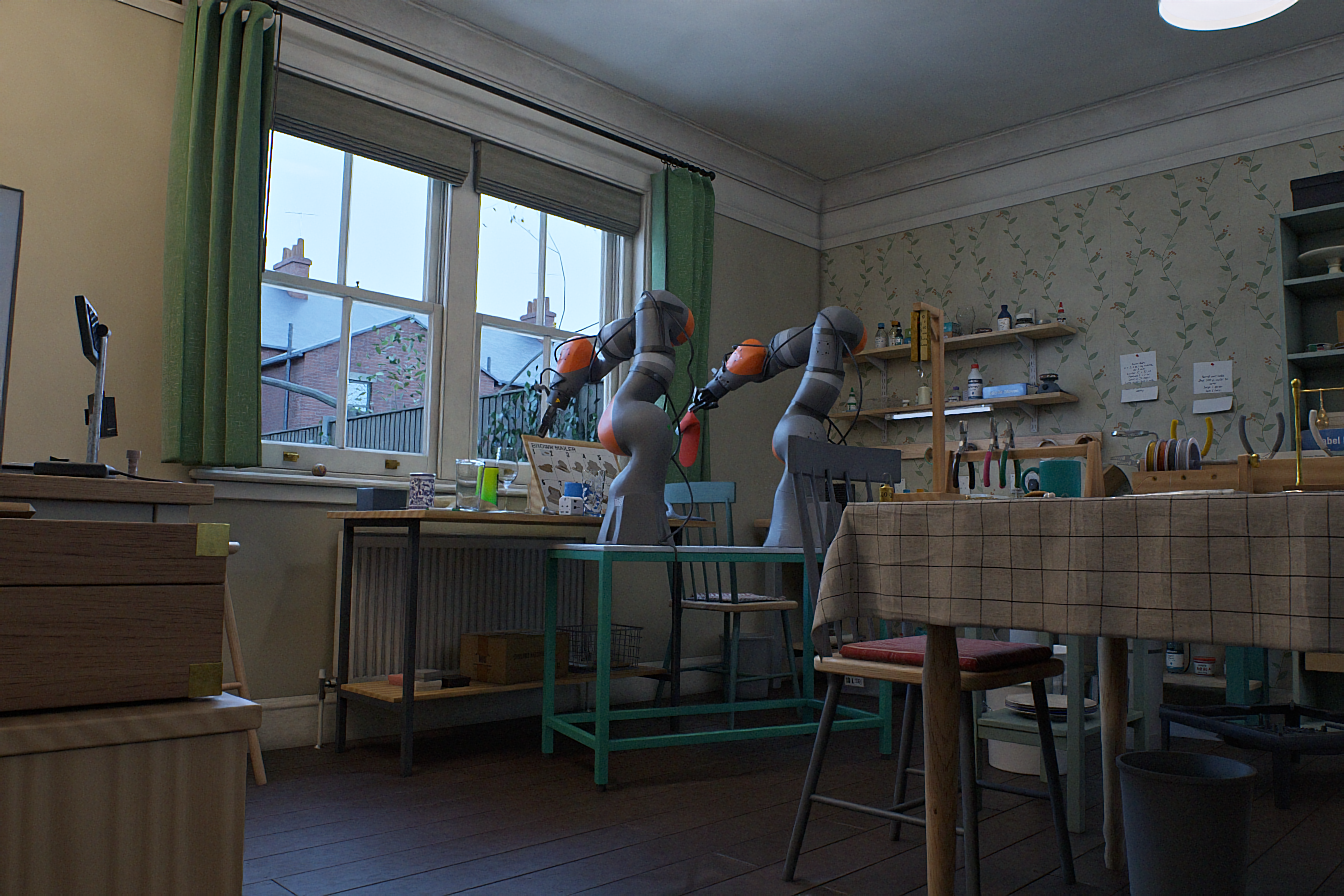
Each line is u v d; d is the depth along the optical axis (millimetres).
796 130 4581
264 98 3100
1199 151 3975
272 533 3153
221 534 729
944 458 1693
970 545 1459
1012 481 4442
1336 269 3459
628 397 3062
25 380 2676
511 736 3411
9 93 2676
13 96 2683
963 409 4481
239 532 3078
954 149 4708
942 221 4828
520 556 3725
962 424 1771
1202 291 3951
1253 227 3830
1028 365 4462
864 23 3611
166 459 2775
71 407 2756
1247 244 3841
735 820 2422
